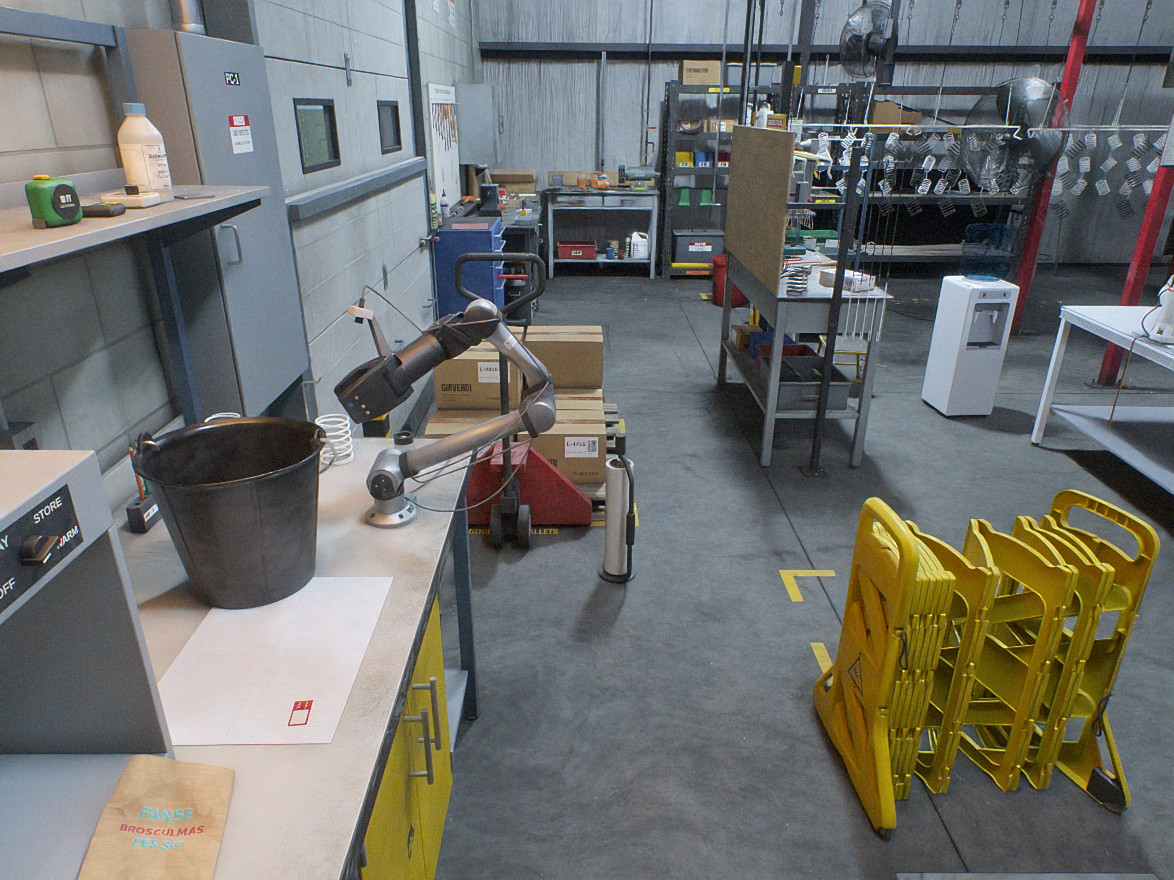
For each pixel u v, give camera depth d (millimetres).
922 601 1871
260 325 2190
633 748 2293
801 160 3772
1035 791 2165
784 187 3554
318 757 1073
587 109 8607
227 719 1136
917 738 2032
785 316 3766
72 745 1031
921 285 8324
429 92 5390
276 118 2529
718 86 7721
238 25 2195
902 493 3827
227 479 1510
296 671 1233
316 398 2774
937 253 8486
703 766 2233
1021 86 5614
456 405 3792
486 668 2613
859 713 2164
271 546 1345
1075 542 2027
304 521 1388
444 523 1673
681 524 3524
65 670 983
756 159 4118
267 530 1326
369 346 3474
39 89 1532
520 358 1555
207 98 1879
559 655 2677
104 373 1738
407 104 4451
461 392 3766
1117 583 2018
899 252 8520
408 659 1264
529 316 6045
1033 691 2028
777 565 3215
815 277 4120
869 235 8971
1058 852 1990
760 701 2479
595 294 7813
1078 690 2161
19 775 1004
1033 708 2060
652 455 4218
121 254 1802
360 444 2058
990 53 8288
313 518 1421
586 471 3594
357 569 1505
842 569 3192
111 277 1764
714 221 4939
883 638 1994
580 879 1906
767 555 3286
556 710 2434
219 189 1737
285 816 984
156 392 1950
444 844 1992
